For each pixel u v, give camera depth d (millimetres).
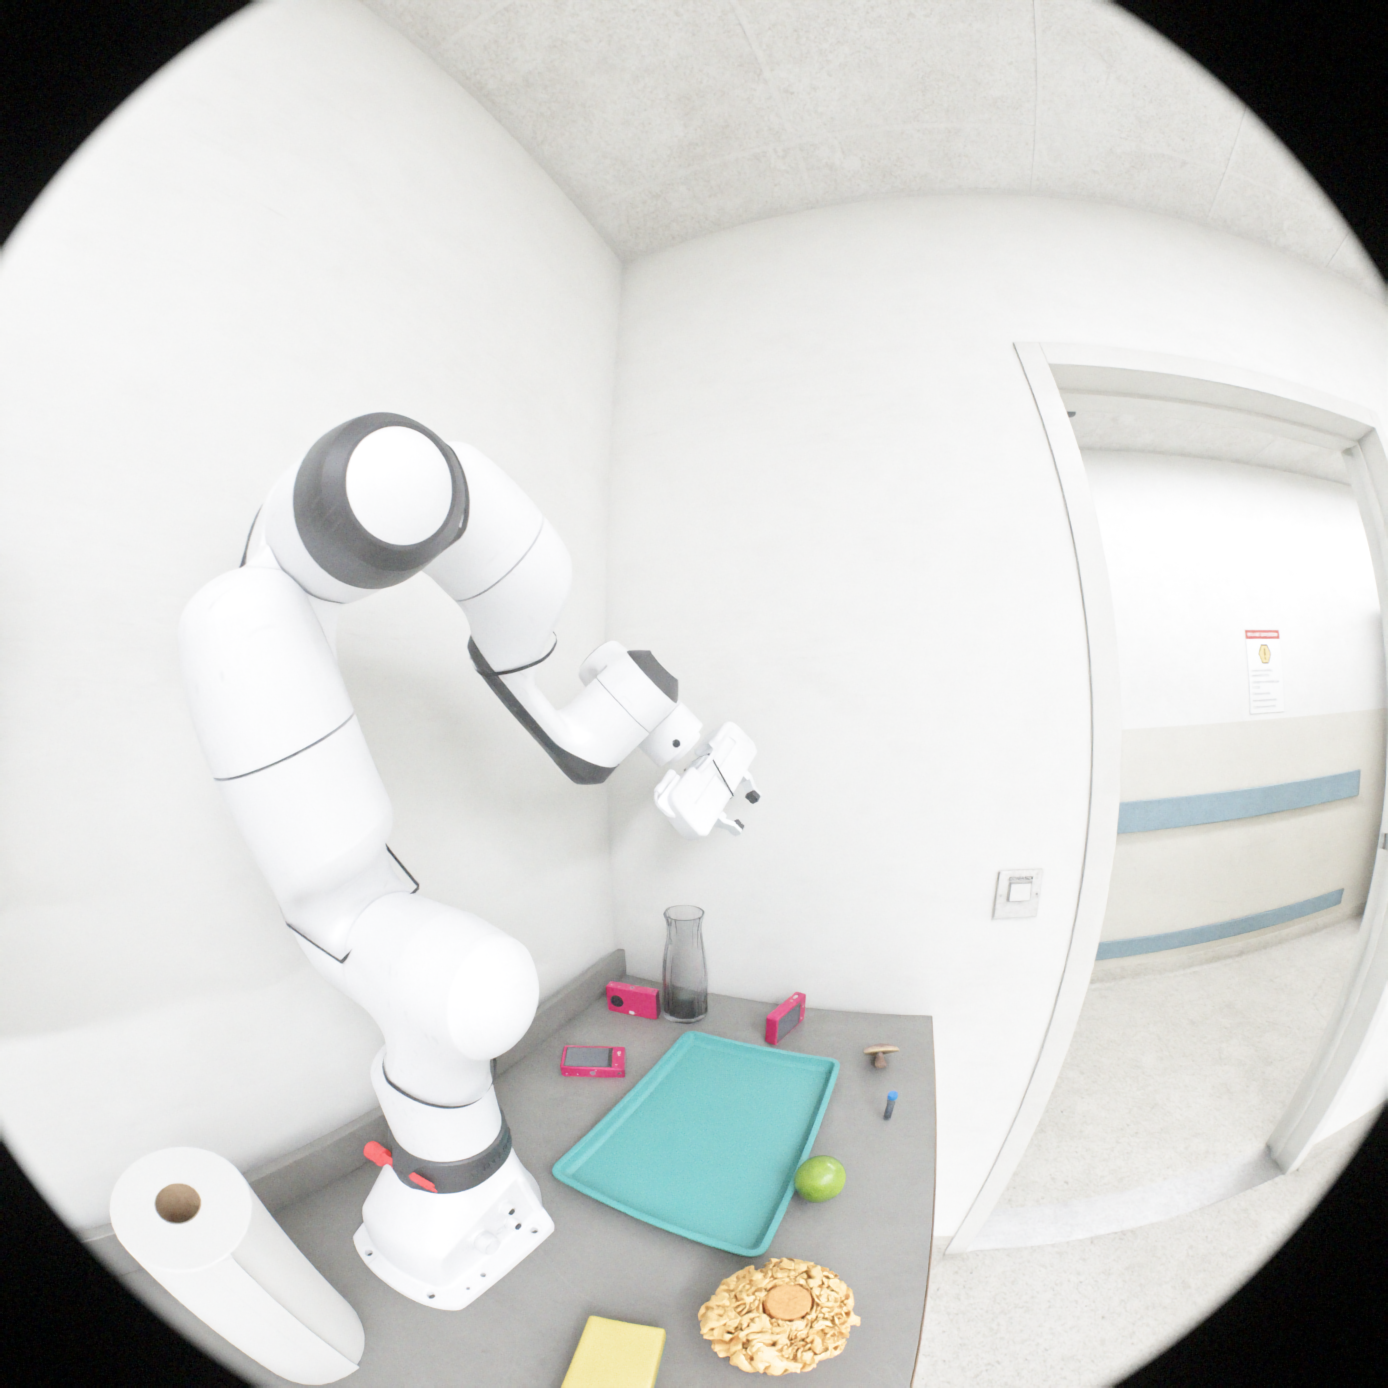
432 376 512
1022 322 593
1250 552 1181
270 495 211
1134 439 1394
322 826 215
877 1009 687
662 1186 334
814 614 772
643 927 880
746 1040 628
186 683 167
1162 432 1254
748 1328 127
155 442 207
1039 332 580
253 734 184
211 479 272
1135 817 1487
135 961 177
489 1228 223
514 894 664
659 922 866
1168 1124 539
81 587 165
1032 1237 437
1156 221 366
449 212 455
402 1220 188
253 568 195
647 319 940
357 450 182
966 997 623
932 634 692
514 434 681
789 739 782
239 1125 200
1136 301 462
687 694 860
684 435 884
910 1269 180
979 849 643
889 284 704
